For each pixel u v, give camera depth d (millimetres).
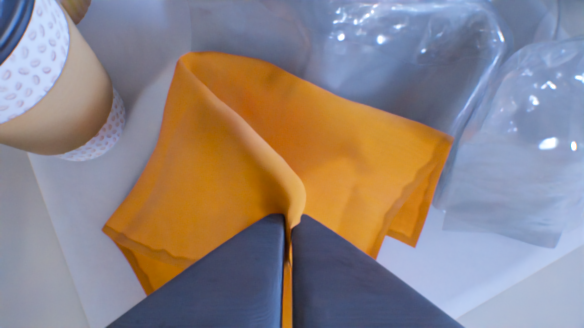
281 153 189
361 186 188
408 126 163
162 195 174
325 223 201
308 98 167
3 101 135
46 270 201
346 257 102
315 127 172
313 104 167
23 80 135
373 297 86
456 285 195
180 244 164
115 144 217
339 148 175
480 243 200
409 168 169
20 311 197
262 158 138
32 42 131
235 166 141
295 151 184
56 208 209
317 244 109
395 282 92
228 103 191
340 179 188
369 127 165
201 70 188
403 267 198
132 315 79
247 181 136
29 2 125
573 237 200
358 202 195
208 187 151
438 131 163
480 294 194
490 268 197
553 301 192
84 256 202
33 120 152
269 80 173
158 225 174
